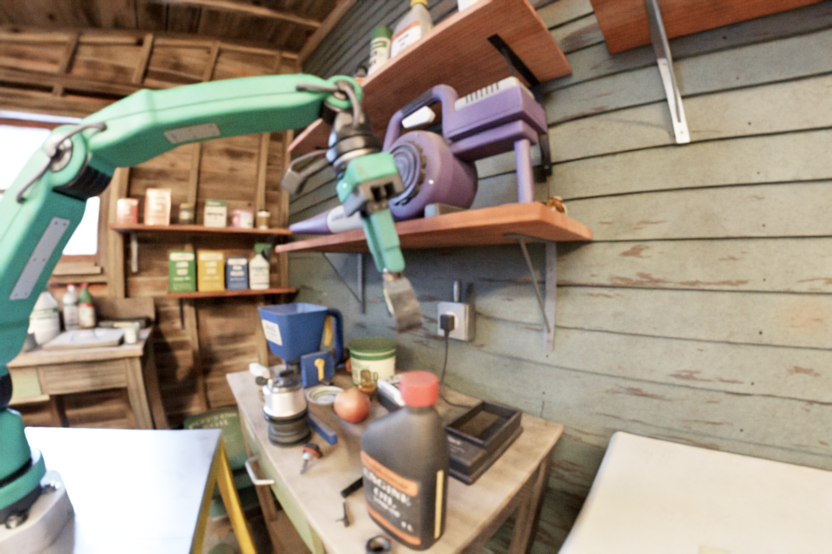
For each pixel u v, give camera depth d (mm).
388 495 266
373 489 284
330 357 793
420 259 853
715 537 139
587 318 506
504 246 654
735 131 283
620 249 462
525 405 605
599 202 488
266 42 1491
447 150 458
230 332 1503
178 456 393
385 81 567
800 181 220
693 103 332
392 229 326
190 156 1308
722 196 318
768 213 261
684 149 358
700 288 349
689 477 225
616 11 310
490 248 681
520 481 366
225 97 243
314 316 748
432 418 262
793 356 230
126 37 902
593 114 475
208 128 260
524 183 384
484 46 441
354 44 1154
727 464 219
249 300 1594
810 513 110
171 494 299
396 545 259
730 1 208
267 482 432
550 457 508
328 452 452
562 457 524
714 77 291
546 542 516
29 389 468
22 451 164
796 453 203
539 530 539
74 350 592
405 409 268
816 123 187
